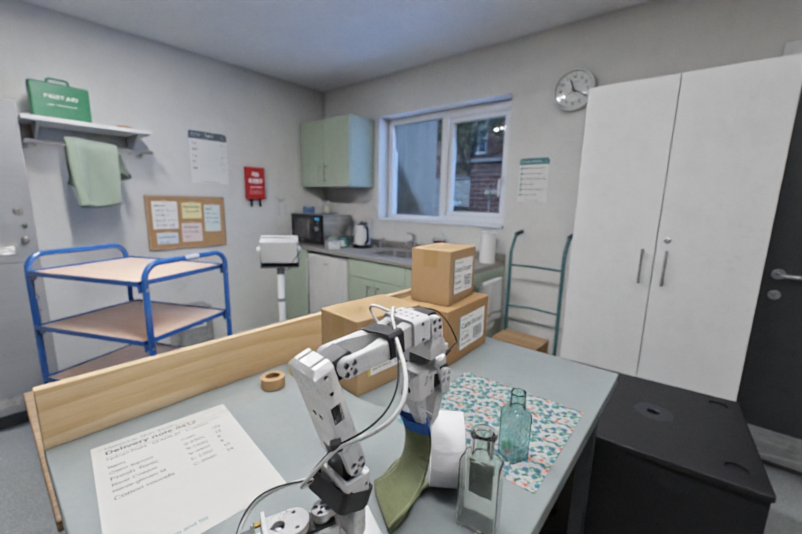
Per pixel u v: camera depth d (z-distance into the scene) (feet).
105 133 7.997
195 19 7.538
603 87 5.807
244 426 2.231
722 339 5.241
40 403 1.936
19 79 7.074
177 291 9.739
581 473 3.188
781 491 5.647
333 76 10.800
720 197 5.064
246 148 10.643
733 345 5.171
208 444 2.058
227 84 10.006
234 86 10.154
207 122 9.747
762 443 6.209
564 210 7.825
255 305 11.530
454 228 9.687
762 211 4.811
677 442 3.505
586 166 6.109
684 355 5.557
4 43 6.869
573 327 6.574
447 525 1.581
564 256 7.308
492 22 7.356
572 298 6.523
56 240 7.785
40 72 7.276
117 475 1.814
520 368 3.115
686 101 5.171
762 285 5.968
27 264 5.015
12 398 6.552
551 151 7.847
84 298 8.272
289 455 1.988
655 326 5.754
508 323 9.012
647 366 5.895
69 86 7.114
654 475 3.348
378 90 10.809
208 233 10.110
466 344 3.331
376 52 8.981
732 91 4.854
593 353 6.408
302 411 2.404
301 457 1.975
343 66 9.975
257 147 10.892
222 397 2.548
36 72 7.234
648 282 5.741
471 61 8.782
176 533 1.510
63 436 2.028
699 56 6.118
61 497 1.676
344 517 1.349
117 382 2.189
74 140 7.054
